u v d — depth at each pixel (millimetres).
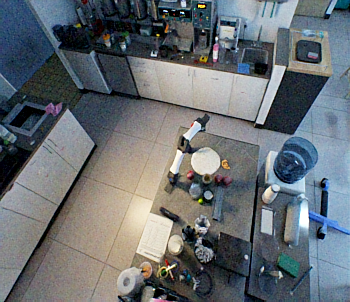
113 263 2340
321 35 2480
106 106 3643
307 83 2314
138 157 3043
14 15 2512
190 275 1446
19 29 2577
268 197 1586
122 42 2798
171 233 1600
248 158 1883
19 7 2533
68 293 2224
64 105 2436
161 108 3513
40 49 2906
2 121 2322
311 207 2484
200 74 2742
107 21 3114
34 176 2210
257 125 3099
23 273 2361
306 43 2402
